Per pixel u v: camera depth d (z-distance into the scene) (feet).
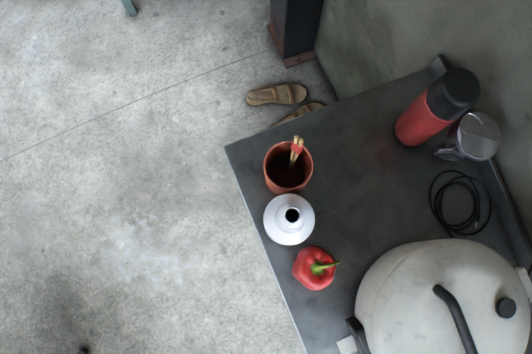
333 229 2.707
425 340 1.821
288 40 5.215
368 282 2.316
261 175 2.762
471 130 2.238
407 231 2.710
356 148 2.802
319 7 4.669
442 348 1.812
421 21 2.825
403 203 2.742
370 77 4.209
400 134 2.702
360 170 2.776
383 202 2.741
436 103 2.091
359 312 2.321
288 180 2.732
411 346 1.824
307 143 2.803
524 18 1.860
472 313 1.837
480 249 1.960
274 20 5.218
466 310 1.840
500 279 1.882
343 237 2.699
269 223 2.179
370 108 2.853
